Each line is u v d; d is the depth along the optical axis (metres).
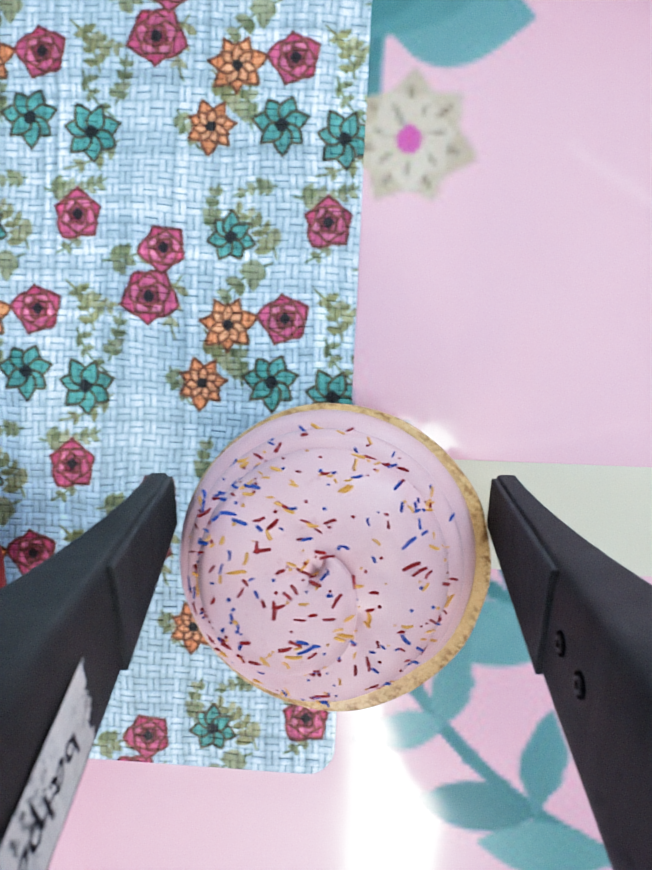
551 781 0.168
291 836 0.173
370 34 0.159
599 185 0.159
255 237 0.162
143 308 0.164
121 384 0.166
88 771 0.174
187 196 0.162
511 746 0.168
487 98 0.159
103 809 0.175
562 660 0.094
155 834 0.175
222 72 0.160
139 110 0.161
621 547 0.164
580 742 0.087
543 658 0.102
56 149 0.163
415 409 0.164
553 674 0.097
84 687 0.087
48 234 0.164
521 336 0.162
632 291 0.160
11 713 0.069
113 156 0.162
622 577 0.092
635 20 0.156
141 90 0.161
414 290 0.163
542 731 0.168
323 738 0.169
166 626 0.169
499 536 0.125
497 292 0.162
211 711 0.170
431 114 0.160
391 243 0.162
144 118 0.161
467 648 0.167
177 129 0.161
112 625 0.099
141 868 0.175
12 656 0.074
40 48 0.162
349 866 0.173
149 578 0.116
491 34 0.158
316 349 0.163
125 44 0.160
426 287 0.162
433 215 0.161
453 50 0.159
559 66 0.158
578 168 0.159
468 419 0.164
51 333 0.166
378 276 0.163
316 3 0.158
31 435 0.168
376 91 0.160
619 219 0.159
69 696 0.082
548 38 0.157
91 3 0.160
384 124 0.160
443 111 0.160
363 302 0.163
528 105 0.158
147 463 0.167
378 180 0.161
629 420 0.162
